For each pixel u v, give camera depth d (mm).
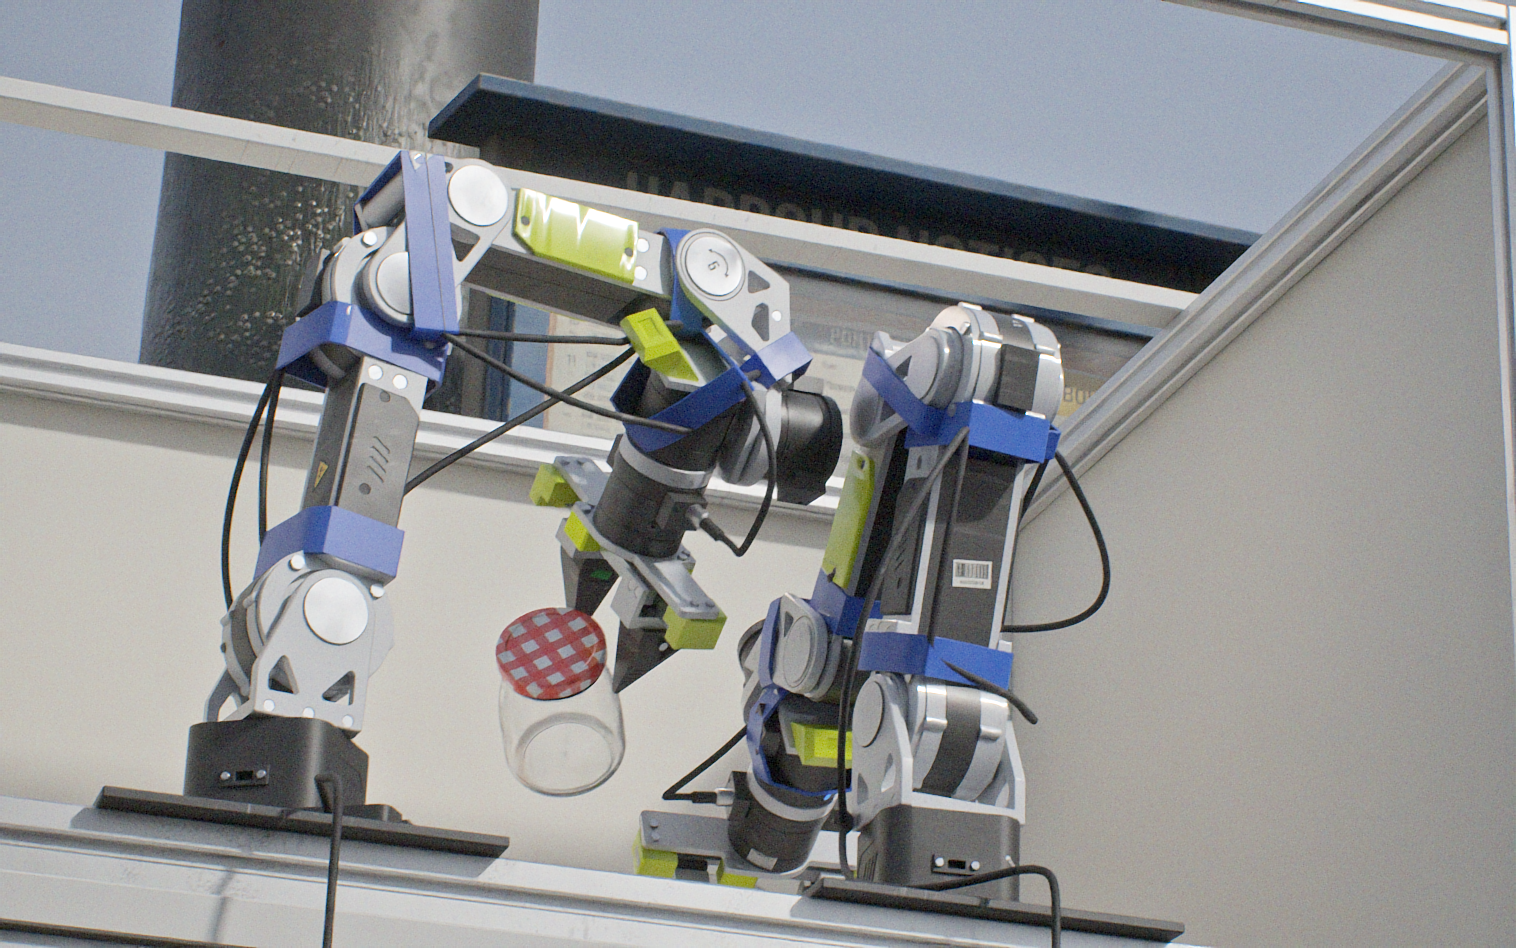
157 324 3797
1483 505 2216
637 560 2099
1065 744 2810
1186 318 2631
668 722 2862
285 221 3745
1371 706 2319
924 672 1999
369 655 1899
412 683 2803
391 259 1983
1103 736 2739
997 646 2046
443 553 2850
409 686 2801
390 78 3821
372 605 1910
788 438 2095
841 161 3559
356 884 1804
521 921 1818
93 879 1755
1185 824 2569
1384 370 2375
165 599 2762
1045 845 2818
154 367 2794
